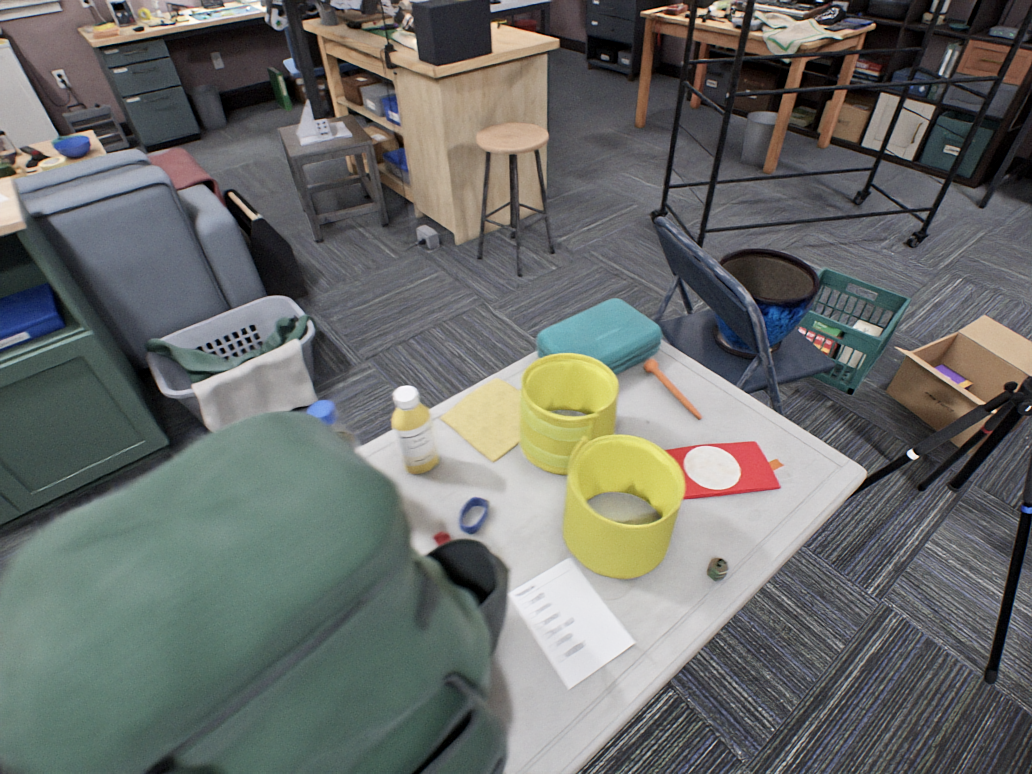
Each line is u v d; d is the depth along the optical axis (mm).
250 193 3475
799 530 838
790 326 1407
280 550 353
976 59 2982
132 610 315
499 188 2898
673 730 1295
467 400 1054
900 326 2344
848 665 1384
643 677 696
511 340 2349
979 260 2696
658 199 3243
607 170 3554
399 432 861
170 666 311
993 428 1286
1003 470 1794
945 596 1501
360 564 371
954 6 3256
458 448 974
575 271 2716
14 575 332
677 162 3616
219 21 3817
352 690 419
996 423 1264
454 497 900
